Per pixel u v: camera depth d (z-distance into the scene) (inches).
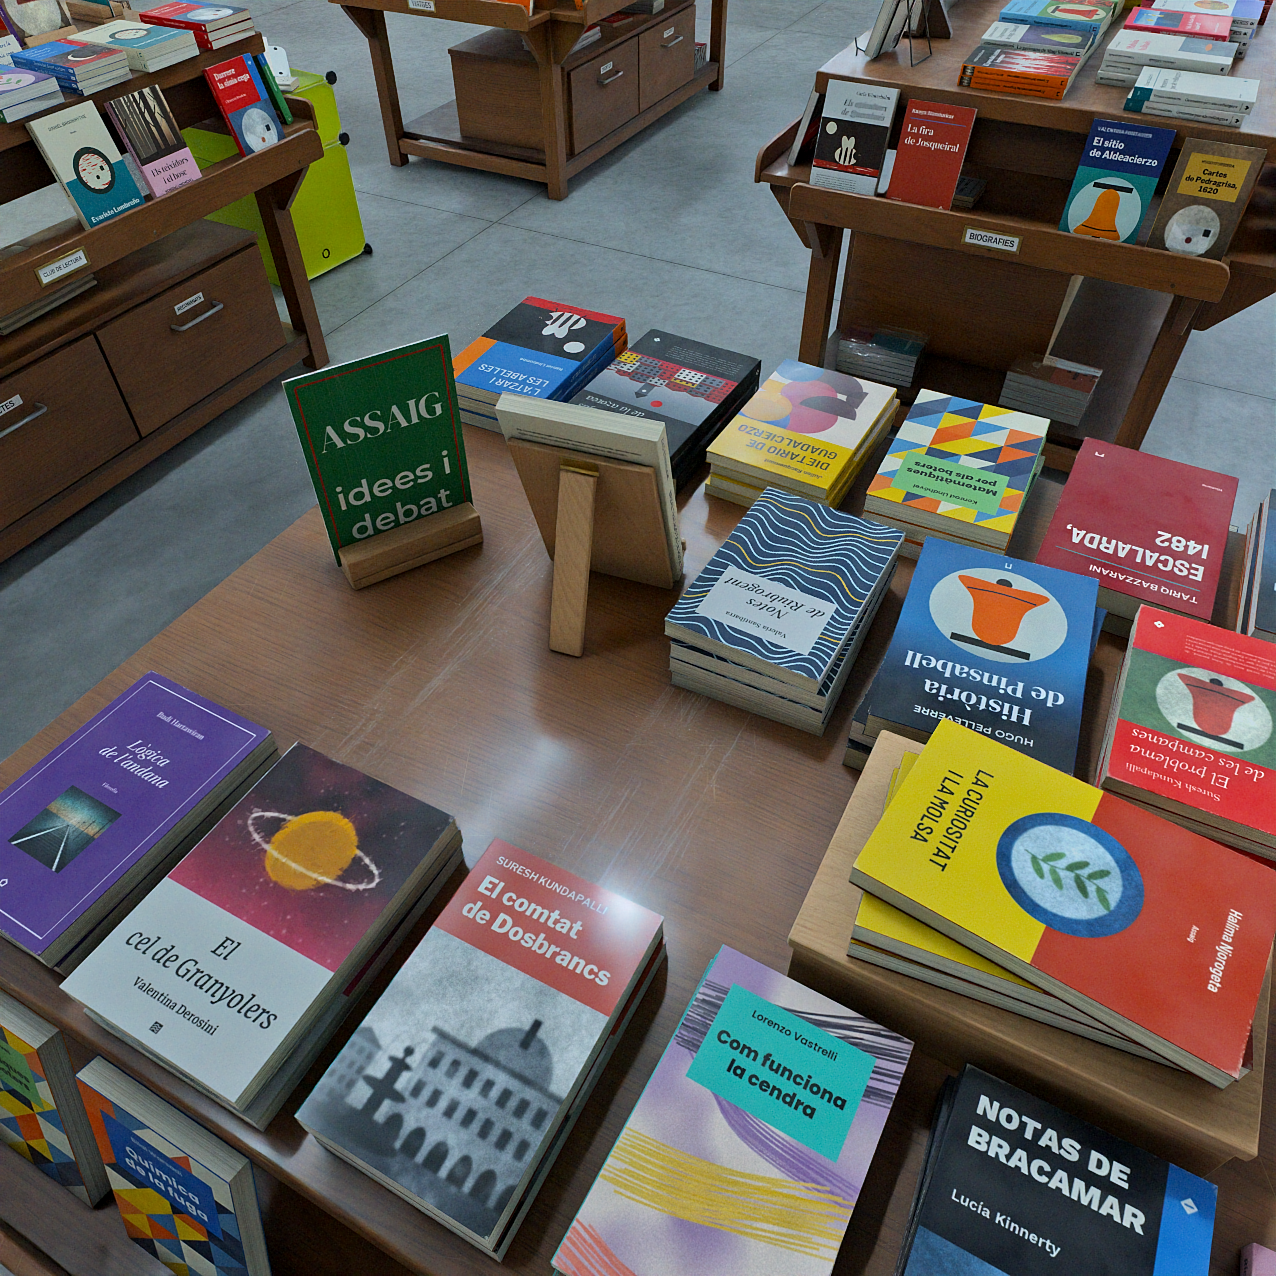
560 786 30.52
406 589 36.96
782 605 32.32
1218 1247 21.63
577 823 29.56
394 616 35.93
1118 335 108.62
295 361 111.04
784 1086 22.31
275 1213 30.42
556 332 46.37
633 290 127.70
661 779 30.67
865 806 26.40
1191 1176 20.98
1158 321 110.76
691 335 119.27
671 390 43.12
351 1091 22.18
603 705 32.83
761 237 138.70
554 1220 22.12
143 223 81.37
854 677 33.62
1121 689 30.19
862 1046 22.92
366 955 25.68
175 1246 27.91
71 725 32.43
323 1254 29.64
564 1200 22.40
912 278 101.53
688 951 26.64
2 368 82.05
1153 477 37.95
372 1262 29.48
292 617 35.95
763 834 29.23
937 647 30.51
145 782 28.83
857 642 32.96
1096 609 33.07
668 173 155.73
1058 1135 21.60
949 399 41.52
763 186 151.67
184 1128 24.51
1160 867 22.50
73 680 80.25
